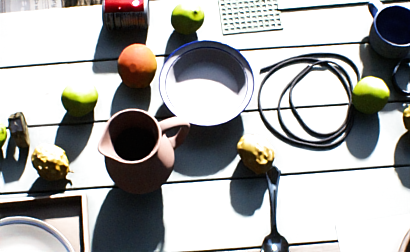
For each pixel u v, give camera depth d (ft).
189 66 4.109
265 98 4.074
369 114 4.023
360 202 3.826
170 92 3.992
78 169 3.931
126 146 3.860
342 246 3.732
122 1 4.091
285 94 4.081
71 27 4.282
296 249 3.735
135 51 3.941
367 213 3.801
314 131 3.970
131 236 3.781
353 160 3.919
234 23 4.258
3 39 4.262
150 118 3.375
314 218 3.798
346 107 4.042
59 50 4.222
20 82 4.146
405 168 3.894
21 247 3.690
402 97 4.060
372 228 3.765
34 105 4.087
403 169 3.892
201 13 4.094
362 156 3.927
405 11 4.066
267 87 4.100
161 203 3.848
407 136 3.967
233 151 3.954
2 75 4.167
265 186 3.873
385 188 3.853
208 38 4.231
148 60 3.944
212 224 3.797
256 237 3.765
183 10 4.042
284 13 4.288
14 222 3.692
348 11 4.287
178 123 3.411
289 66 4.149
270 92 4.088
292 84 4.085
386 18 4.183
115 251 3.751
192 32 4.135
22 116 3.888
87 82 3.966
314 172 3.909
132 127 3.526
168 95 3.949
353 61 4.155
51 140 4.001
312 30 4.240
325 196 3.843
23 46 4.239
